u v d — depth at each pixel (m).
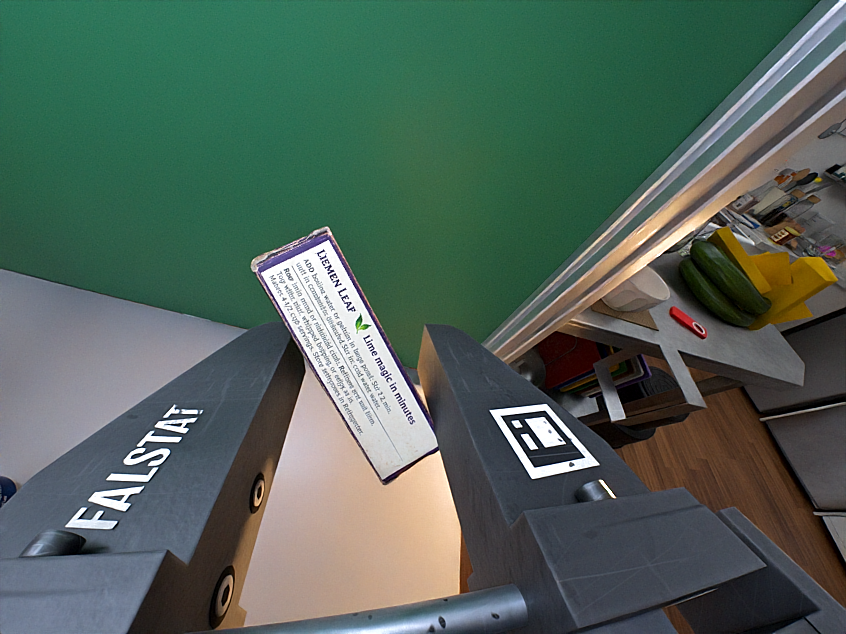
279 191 0.184
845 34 0.074
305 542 0.264
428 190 0.169
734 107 0.105
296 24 0.111
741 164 0.112
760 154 0.106
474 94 0.125
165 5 0.108
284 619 0.229
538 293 0.224
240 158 0.167
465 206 0.175
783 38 0.091
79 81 0.136
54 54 0.126
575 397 1.186
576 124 0.128
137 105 0.145
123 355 0.317
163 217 0.218
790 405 1.643
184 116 0.149
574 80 0.115
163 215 0.216
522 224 0.180
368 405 0.081
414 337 0.330
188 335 0.352
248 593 0.232
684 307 0.615
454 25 0.106
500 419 0.061
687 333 0.554
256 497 0.054
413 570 0.273
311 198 0.186
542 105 0.124
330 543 0.269
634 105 0.118
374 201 0.181
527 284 0.227
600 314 0.509
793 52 0.088
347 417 0.080
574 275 0.184
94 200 0.211
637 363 0.958
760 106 0.095
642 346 0.518
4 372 0.271
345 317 0.079
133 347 0.325
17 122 0.159
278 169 0.170
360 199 0.181
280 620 0.227
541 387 1.170
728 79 0.104
